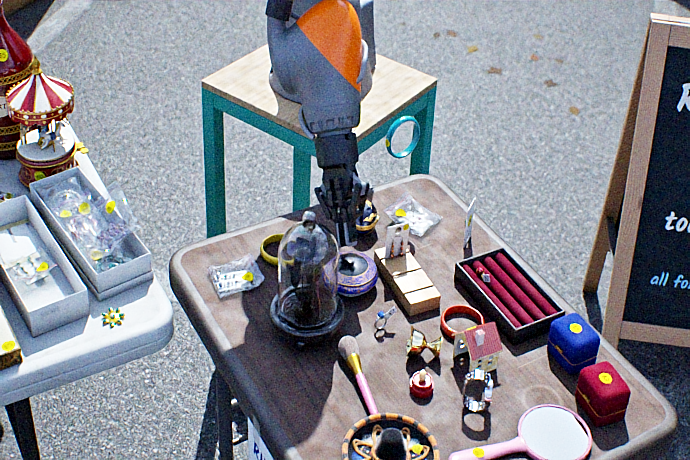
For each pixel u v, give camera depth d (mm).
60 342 1580
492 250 1784
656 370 2726
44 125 1827
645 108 2361
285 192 3319
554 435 1465
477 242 1854
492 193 3381
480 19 4499
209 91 2212
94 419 2475
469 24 4449
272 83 2197
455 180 3432
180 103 3753
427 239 1853
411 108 2222
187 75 3931
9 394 1521
